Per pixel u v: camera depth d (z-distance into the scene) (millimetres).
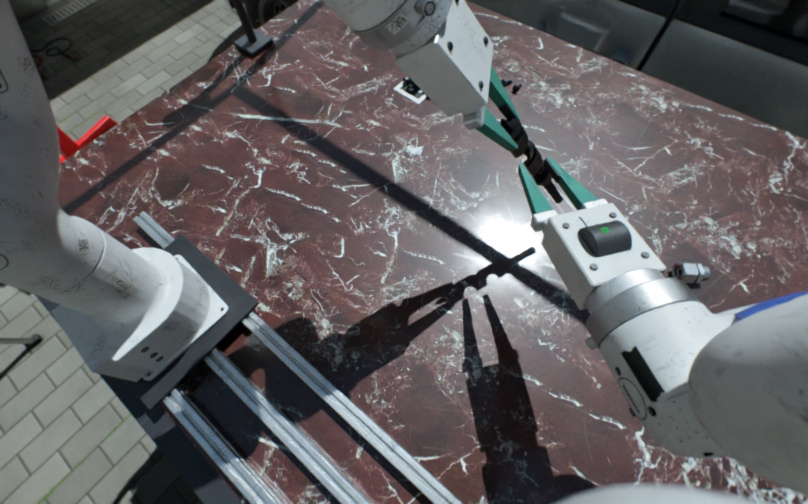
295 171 658
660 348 246
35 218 302
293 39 822
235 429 476
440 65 282
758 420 151
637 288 270
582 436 456
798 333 144
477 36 309
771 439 147
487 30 808
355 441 464
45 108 345
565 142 661
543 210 368
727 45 740
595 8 833
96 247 360
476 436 461
